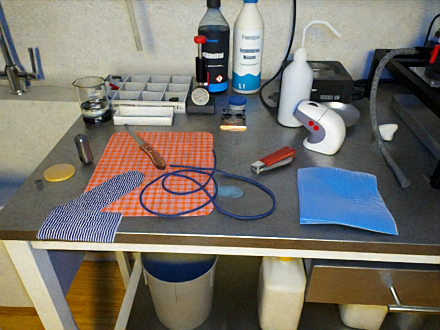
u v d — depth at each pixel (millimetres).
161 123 846
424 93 693
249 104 957
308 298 649
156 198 621
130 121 843
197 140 790
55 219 570
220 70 967
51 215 575
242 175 683
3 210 595
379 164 719
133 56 1103
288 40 1056
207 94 880
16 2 1029
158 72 1128
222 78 984
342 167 709
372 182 630
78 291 1522
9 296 843
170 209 597
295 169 702
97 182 658
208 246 592
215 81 981
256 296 1251
